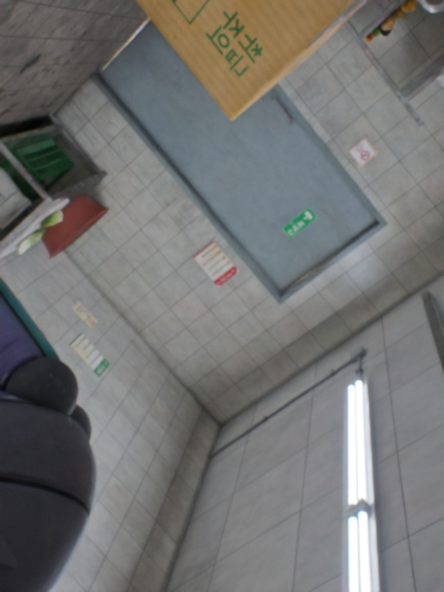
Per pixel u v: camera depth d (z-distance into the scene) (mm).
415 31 4320
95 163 4962
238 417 5393
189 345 5321
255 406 5313
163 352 5382
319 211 4873
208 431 5318
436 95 4417
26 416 114
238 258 5010
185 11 462
